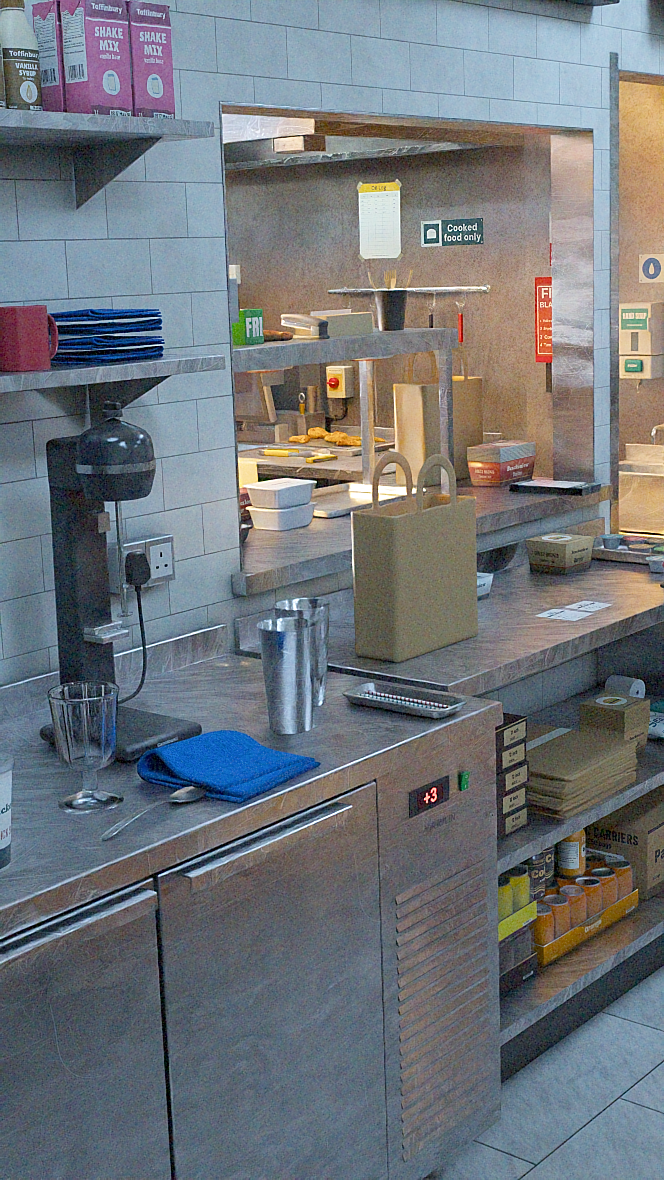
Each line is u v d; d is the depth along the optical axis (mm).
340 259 6681
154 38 2593
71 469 2481
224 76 3001
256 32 3054
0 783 2008
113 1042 2104
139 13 2564
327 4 3201
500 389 6281
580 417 4173
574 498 4043
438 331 3991
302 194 6751
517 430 6264
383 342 3827
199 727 2564
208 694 2845
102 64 2517
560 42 3857
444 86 3523
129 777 2398
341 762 2432
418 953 2636
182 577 3050
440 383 4066
